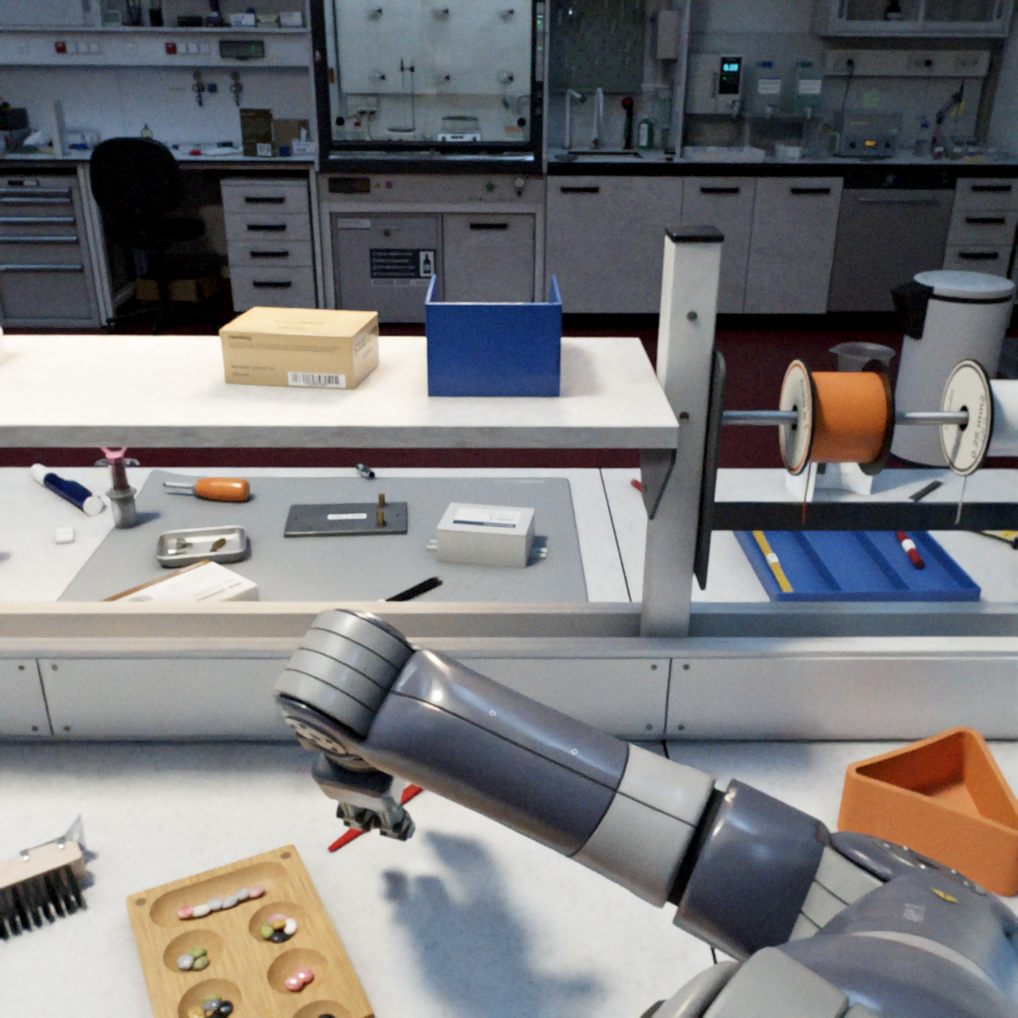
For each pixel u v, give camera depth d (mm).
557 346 834
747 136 5935
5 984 748
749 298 5881
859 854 487
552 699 986
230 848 874
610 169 5595
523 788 541
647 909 816
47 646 966
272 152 5591
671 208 5674
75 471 1617
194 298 6193
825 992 210
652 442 799
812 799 935
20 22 5759
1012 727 1005
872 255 5791
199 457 4149
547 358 837
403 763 563
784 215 5696
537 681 978
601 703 989
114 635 1033
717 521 1042
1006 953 427
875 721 1001
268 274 5796
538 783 539
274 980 738
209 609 1030
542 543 1395
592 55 6028
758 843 506
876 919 373
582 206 5664
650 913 813
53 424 788
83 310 5895
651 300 5879
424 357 953
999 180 5634
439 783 559
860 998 227
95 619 1025
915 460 4100
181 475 1592
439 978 756
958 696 990
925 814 845
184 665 966
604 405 834
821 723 1001
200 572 1238
